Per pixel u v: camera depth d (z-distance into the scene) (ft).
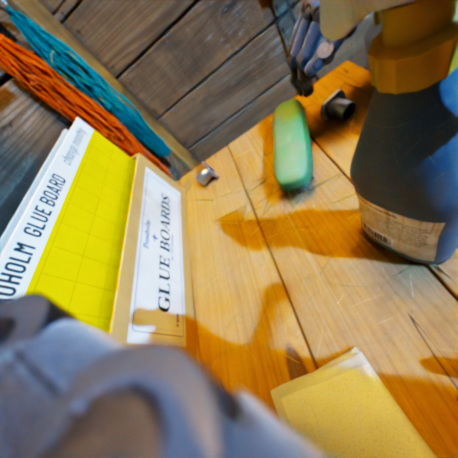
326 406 0.643
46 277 0.688
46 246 0.729
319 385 0.676
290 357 0.808
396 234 0.657
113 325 0.747
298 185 1.009
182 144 3.701
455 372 0.596
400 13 0.274
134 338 0.786
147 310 0.888
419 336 0.663
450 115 0.348
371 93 1.202
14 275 0.625
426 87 0.318
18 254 0.655
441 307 0.669
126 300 0.831
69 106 1.580
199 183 1.636
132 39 2.599
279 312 0.904
